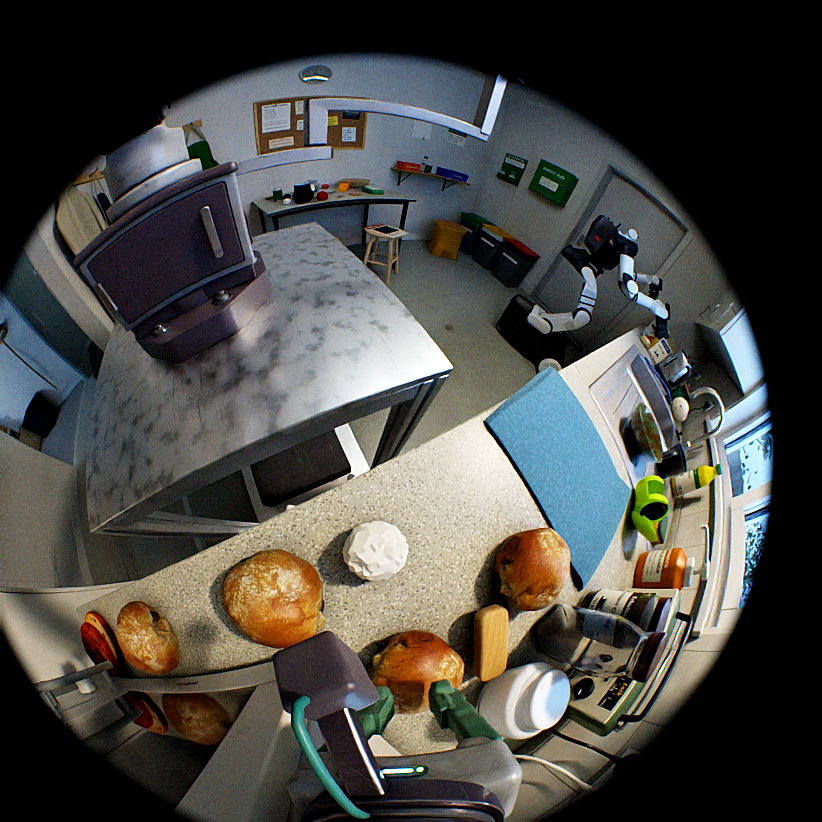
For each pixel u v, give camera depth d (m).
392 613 0.209
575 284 1.379
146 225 0.076
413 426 0.418
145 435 0.205
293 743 0.062
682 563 0.112
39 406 0.713
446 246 1.764
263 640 0.147
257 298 0.254
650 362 0.501
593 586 0.220
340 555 0.224
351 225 1.632
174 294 0.175
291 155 0.110
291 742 0.061
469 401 1.347
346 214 1.485
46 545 0.413
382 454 0.579
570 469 0.267
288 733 0.067
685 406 0.335
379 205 1.475
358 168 0.997
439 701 0.099
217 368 0.237
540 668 0.141
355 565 0.189
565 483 0.259
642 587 0.189
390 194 1.039
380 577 0.190
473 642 0.200
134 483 0.188
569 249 0.703
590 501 0.255
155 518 0.296
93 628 0.114
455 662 0.158
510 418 0.276
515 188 1.008
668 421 0.430
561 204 0.745
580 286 1.339
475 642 0.183
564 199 0.673
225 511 1.058
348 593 0.213
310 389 0.235
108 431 0.201
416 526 0.237
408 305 1.571
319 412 0.228
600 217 0.347
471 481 0.256
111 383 0.223
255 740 0.053
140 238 0.083
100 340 0.538
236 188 0.101
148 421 0.211
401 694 0.138
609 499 0.258
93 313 0.406
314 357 0.247
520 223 1.339
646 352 0.526
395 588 0.217
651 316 0.705
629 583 0.219
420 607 0.212
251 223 1.187
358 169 1.009
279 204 0.886
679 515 0.242
